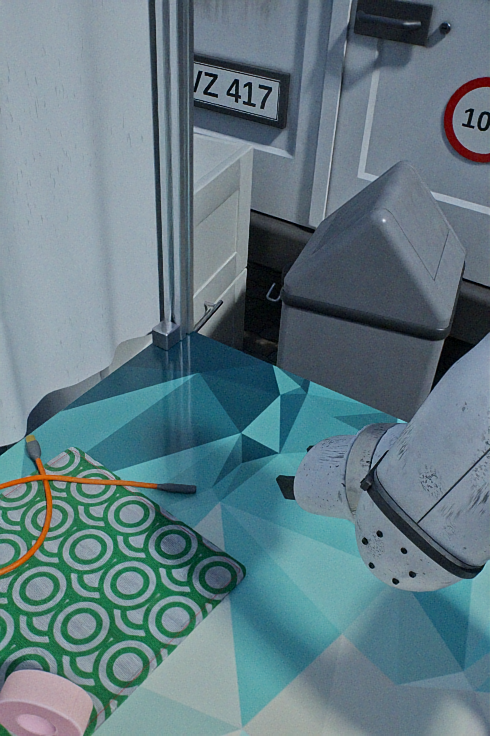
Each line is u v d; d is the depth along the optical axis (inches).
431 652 23.70
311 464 19.41
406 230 55.17
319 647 23.67
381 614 24.80
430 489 13.35
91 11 26.26
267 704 22.01
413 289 55.27
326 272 57.20
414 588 15.15
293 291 59.44
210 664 22.99
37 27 24.51
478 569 14.11
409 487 13.76
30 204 27.76
